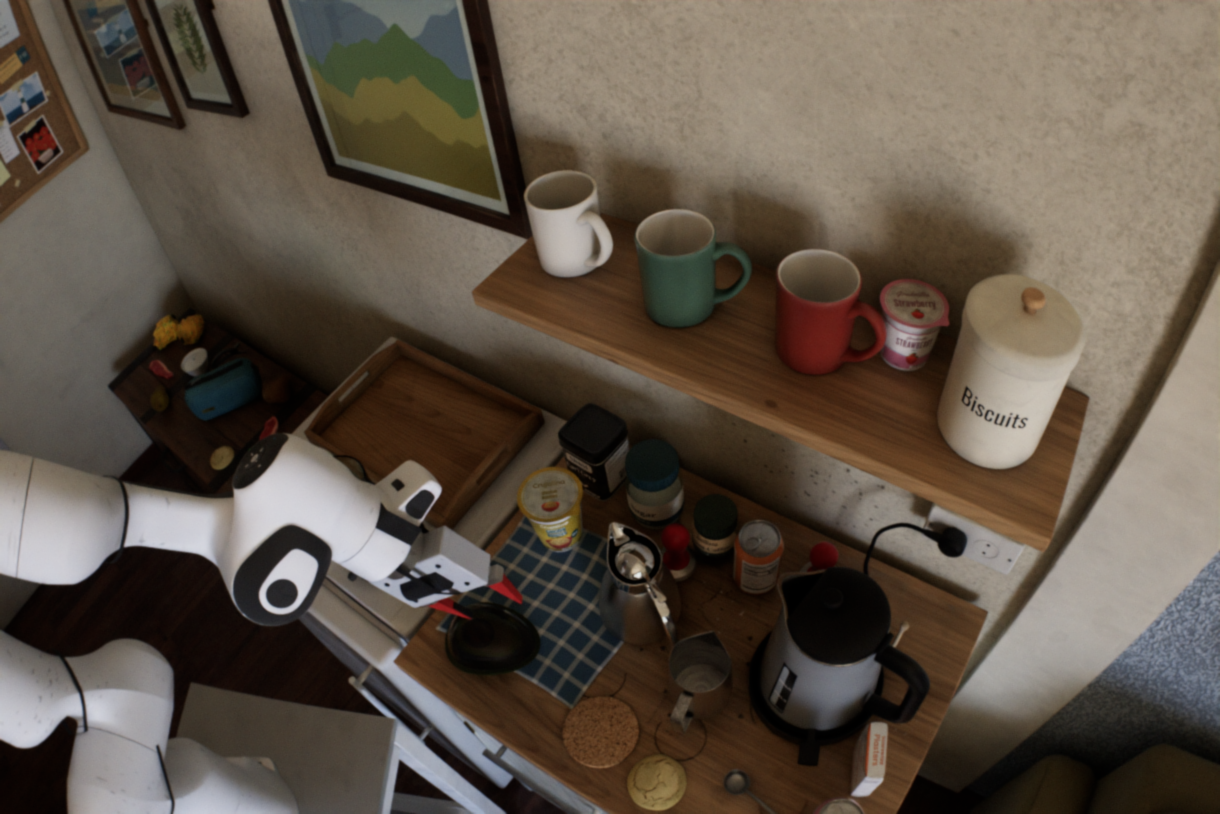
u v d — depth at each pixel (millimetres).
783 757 908
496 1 781
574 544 1133
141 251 2177
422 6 836
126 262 2140
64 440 2137
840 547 1095
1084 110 502
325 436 1350
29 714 550
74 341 2061
